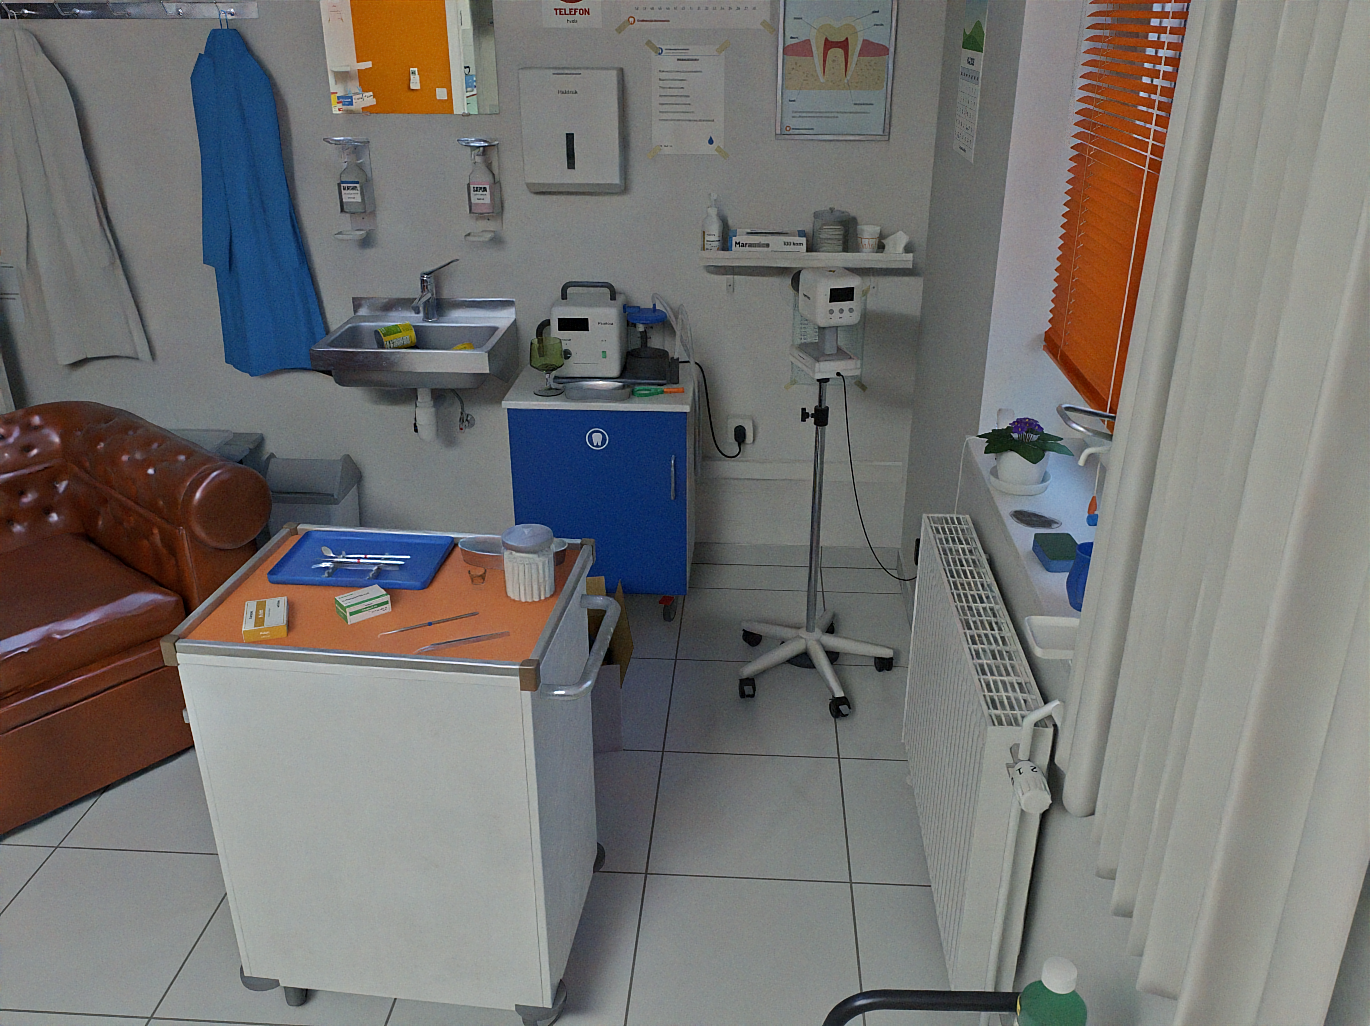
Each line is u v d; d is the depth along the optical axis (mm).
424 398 3483
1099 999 1577
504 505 3850
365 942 1978
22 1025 2124
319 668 1735
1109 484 1115
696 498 3795
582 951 2293
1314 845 758
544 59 3262
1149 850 961
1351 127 683
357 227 3488
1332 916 759
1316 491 713
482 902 1905
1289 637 758
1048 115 2260
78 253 3491
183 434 3676
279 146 3311
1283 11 745
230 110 3280
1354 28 664
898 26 3168
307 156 3416
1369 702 703
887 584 3748
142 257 3576
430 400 3499
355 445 3794
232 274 3502
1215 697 848
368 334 3528
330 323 3626
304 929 1984
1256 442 771
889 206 3369
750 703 3109
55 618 2592
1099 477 2313
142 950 2294
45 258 3479
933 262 3260
